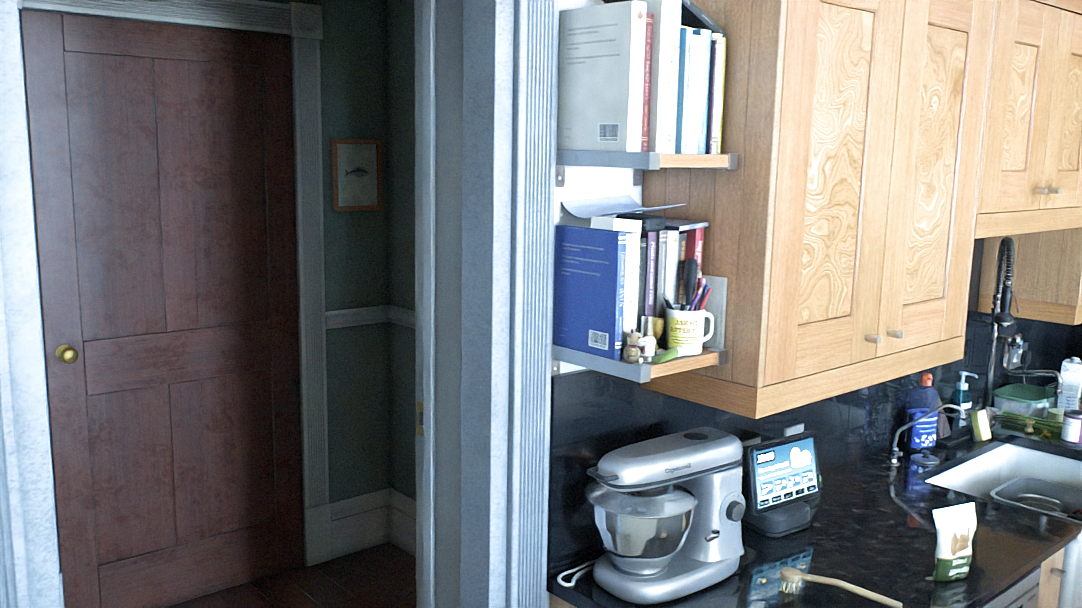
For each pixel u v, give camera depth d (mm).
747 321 1907
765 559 2156
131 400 3080
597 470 1920
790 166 1869
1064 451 3042
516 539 1956
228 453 3332
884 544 2252
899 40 2077
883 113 2076
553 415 1981
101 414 3023
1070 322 3069
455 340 1989
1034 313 3151
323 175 3431
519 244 1847
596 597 1957
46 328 2869
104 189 2932
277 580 3477
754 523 2310
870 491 2603
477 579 1980
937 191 2311
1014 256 2909
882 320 2205
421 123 2005
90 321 2960
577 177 1955
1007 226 2596
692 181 1979
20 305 1288
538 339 1920
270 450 3440
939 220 2340
